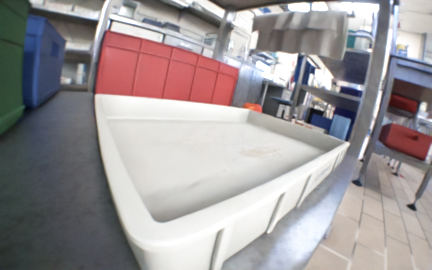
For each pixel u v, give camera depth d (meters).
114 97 0.236
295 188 0.118
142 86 0.337
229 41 2.292
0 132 0.086
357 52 0.913
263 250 0.090
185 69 0.403
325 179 0.226
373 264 0.349
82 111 0.247
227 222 0.054
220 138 0.288
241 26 2.873
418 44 4.211
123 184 0.053
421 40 4.096
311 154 0.327
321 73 6.661
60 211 0.063
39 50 0.154
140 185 0.112
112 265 0.053
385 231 0.511
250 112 0.512
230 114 0.463
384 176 1.307
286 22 0.644
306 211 0.141
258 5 0.674
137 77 0.321
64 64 1.180
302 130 0.410
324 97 1.369
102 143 0.077
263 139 0.355
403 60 0.739
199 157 0.192
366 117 0.404
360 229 0.521
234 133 0.346
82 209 0.073
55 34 0.211
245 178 0.170
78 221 0.064
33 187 0.065
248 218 0.075
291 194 0.115
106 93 0.281
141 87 0.336
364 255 0.388
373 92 0.386
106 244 0.061
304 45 0.647
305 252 0.093
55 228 0.052
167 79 0.375
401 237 0.470
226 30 0.765
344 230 0.510
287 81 4.756
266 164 0.221
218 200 0.124
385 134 1.044
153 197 0.105
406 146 0.808
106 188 0.100
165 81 0.374
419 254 0.367
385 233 0.498
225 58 2.218
